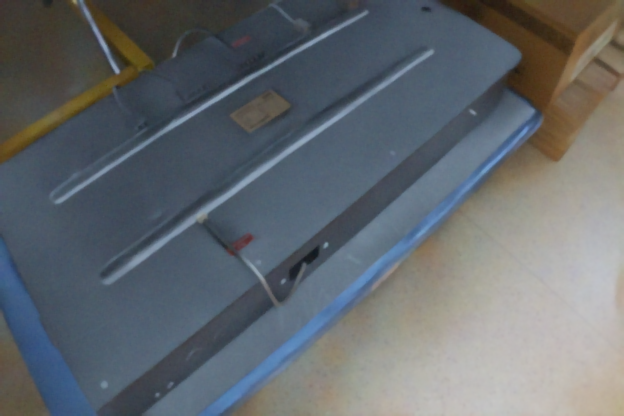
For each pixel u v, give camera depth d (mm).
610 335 831
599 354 810
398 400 784
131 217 650
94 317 562
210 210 656
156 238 626
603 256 938
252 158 710
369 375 811
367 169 697
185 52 864
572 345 825
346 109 766
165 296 581
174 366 569
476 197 1034
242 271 601
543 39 892
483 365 814
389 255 736
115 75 1037
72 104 985
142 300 577
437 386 796
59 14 1509
